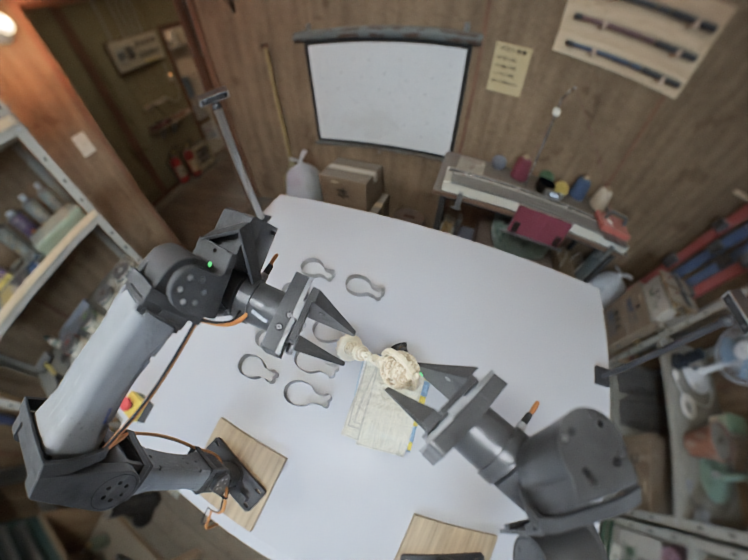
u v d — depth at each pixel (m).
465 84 0.933
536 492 0.122
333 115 1.327
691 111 0.491
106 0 0.877
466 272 0.775
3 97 0.343
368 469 0.481
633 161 0.803
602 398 0.516
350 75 1.081
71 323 0.834
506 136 1.070
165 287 0.177
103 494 0.133
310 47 0.985
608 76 0.602
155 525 0.776
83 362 0.137
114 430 1.030
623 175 0.885
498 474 0.165
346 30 0.840
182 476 0.263
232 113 1.500
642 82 0.533
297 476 0.471
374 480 0.467
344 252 0.832
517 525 0.140
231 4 0.806
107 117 1.436
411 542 0.373
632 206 0.970
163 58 1.619
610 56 0.520
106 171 0.875
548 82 0.759
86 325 0.752
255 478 0.450
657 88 0.513
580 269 1.363
